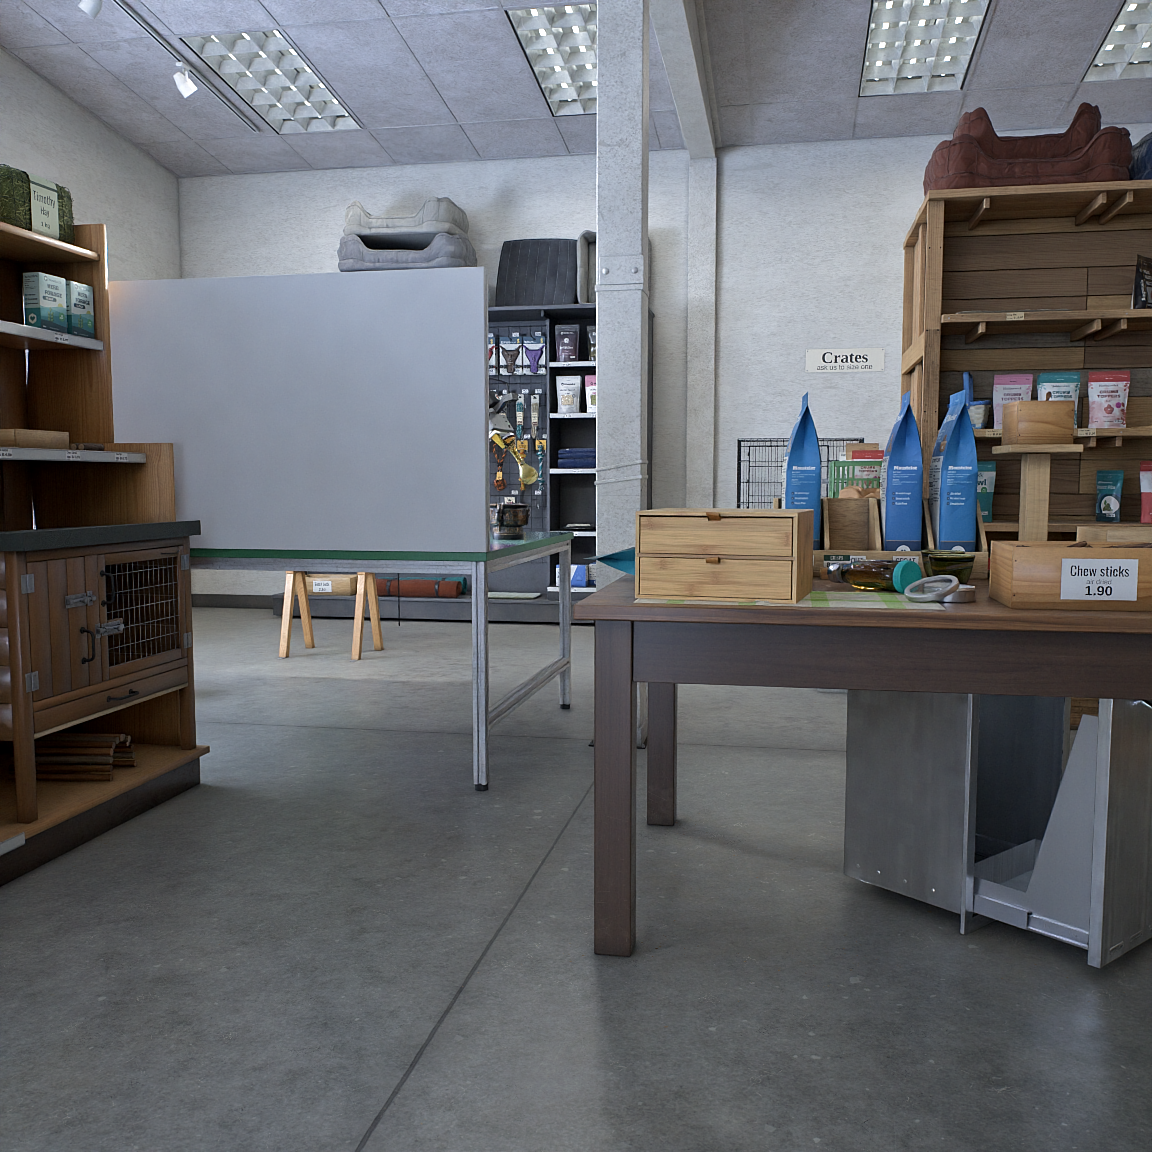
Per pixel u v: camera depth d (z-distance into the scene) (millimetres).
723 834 2913
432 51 5981
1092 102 6379
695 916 2367
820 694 4808
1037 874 2178
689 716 4362
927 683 2014
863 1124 1604
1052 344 4436
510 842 2849
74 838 2799
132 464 3334
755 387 7185
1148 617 1893
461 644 6262
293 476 3330
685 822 3015
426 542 3264
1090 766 2082
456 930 2293
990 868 2410
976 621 1946
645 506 3899
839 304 7038
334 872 2631
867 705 2456
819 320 7070
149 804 3128
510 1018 1919
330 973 2093
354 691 4875
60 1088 1698
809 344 7096
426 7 5555
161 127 7009
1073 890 2122
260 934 2273
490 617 7151
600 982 2056
